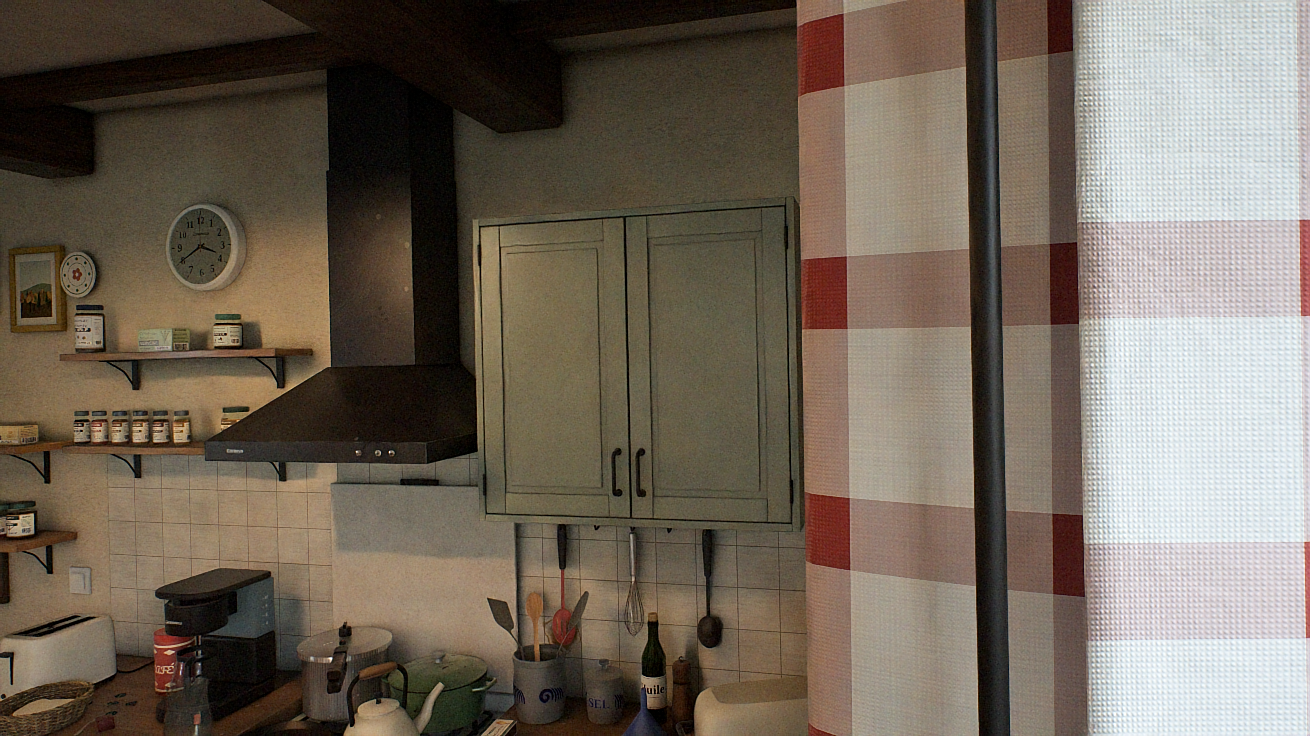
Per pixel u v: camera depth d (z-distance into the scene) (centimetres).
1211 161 23.4
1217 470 23.3
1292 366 23.3
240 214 254.9
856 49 30.6
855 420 30.7
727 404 182.1
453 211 232.5
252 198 253.6
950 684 29.0
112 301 268.4
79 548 273.2
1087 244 23.5
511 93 196.7
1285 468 23.3
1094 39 23.6
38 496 277.6
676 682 204.2
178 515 261.4
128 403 267.2
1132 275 23.4
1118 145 23.5
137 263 265.6
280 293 251.3
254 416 204.9
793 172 210.2
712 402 183.0
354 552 241.1
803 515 184.1
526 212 229.7
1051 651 27.8
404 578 236.8
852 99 30.6
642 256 186.7
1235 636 23.2
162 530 263.1
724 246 181.9
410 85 213.4
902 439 29.8
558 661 211.8
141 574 265.5
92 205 270.2
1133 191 23.5
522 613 230.5
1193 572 23.3
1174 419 23.3
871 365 30.3
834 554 31.2
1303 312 23.3
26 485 279.0
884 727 30.2
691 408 184.3
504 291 196.3
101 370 269.9
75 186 271.9
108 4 188.9
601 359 190.1
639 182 220.9
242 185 254.5
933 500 29.3
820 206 31.4
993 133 24.9
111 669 245.5
